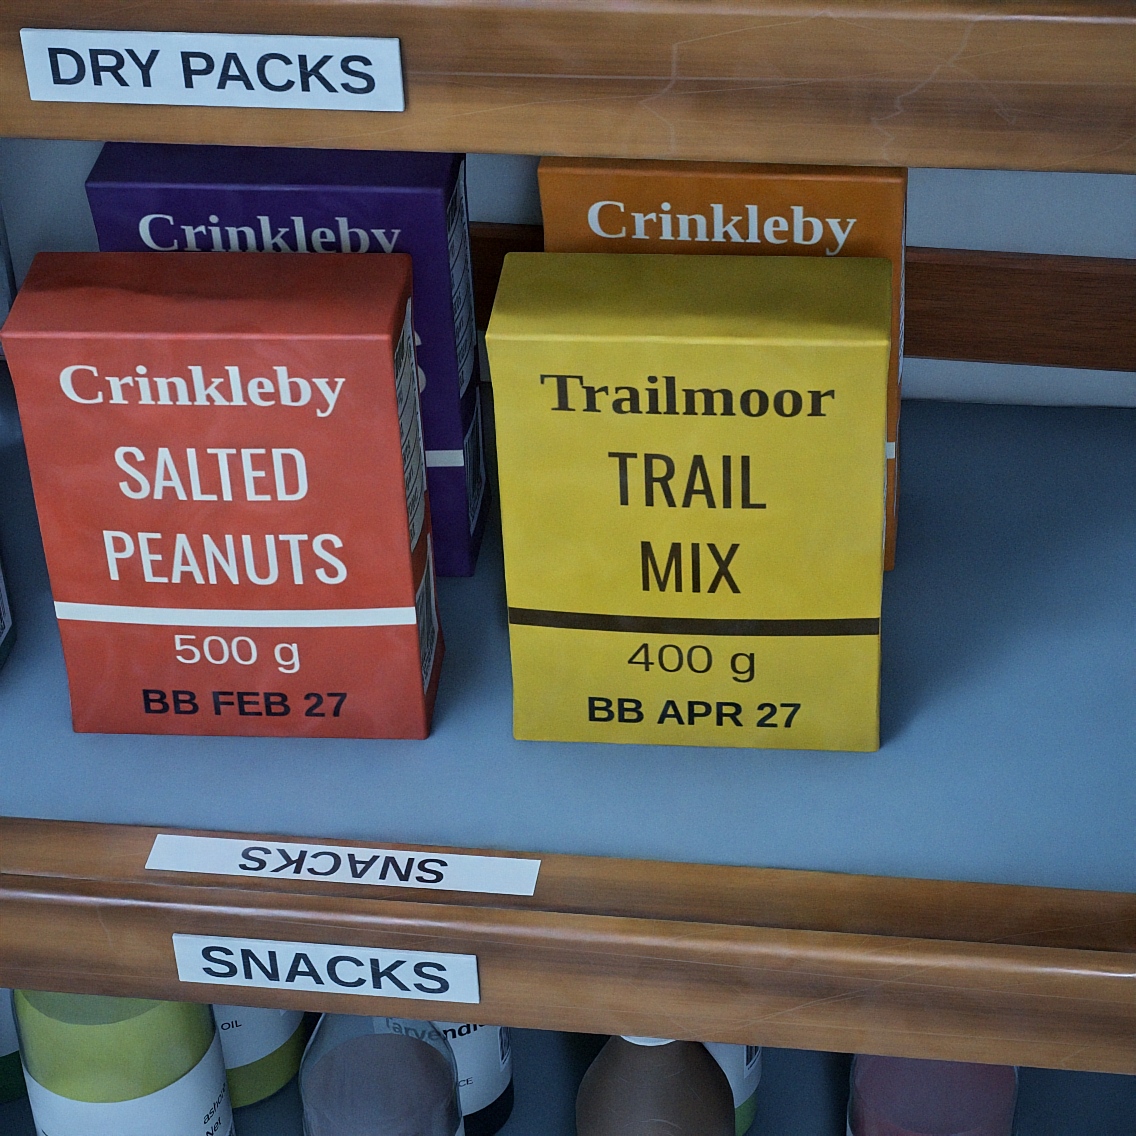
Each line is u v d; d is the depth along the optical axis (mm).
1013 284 1155
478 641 1068
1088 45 703
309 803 998
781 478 943
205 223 1022
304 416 947
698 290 938
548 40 724
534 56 727
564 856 945
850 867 959
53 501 978
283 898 926
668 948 904
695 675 996
